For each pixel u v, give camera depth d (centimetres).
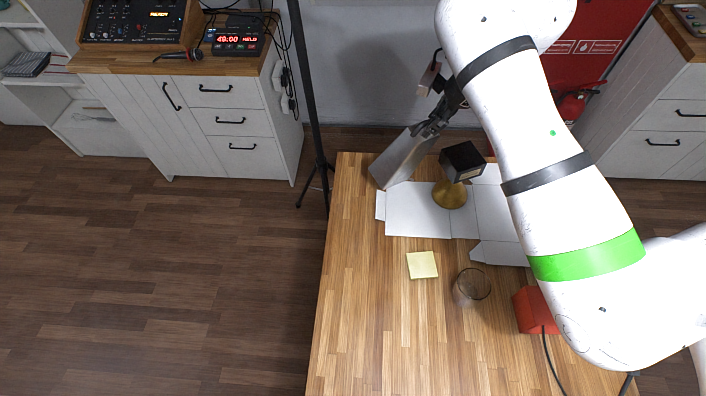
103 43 156.6
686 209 200.9
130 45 154.9
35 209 223.9
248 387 160.7
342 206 105.6
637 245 38.8
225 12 171.6
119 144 233.9
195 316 180.2
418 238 98.3
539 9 46.2
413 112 237.2
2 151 254.6
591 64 182.9
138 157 244.9
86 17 159.4
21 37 198.8
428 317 86.1
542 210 40.9
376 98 230.1
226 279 190.7
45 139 259.5
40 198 228.7
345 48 200.4
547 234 40.7
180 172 220.2
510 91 42.2
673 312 37.4
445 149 91.4
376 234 99.7
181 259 198.9
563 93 199.7
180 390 161.5
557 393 75.9
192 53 146.7
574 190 39.3
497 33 42.2
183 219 214.0
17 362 172.2
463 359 80.5
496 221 99.9
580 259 38.9
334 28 190.7
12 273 199.4
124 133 223.5
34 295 191.2
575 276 39.4
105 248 205.4
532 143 41.6
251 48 147.9
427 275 91.1
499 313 85.8
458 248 96.0
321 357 82.2
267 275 190.8
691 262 40.1
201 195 223.6
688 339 38.1
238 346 170.9
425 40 191.6
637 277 37.6
